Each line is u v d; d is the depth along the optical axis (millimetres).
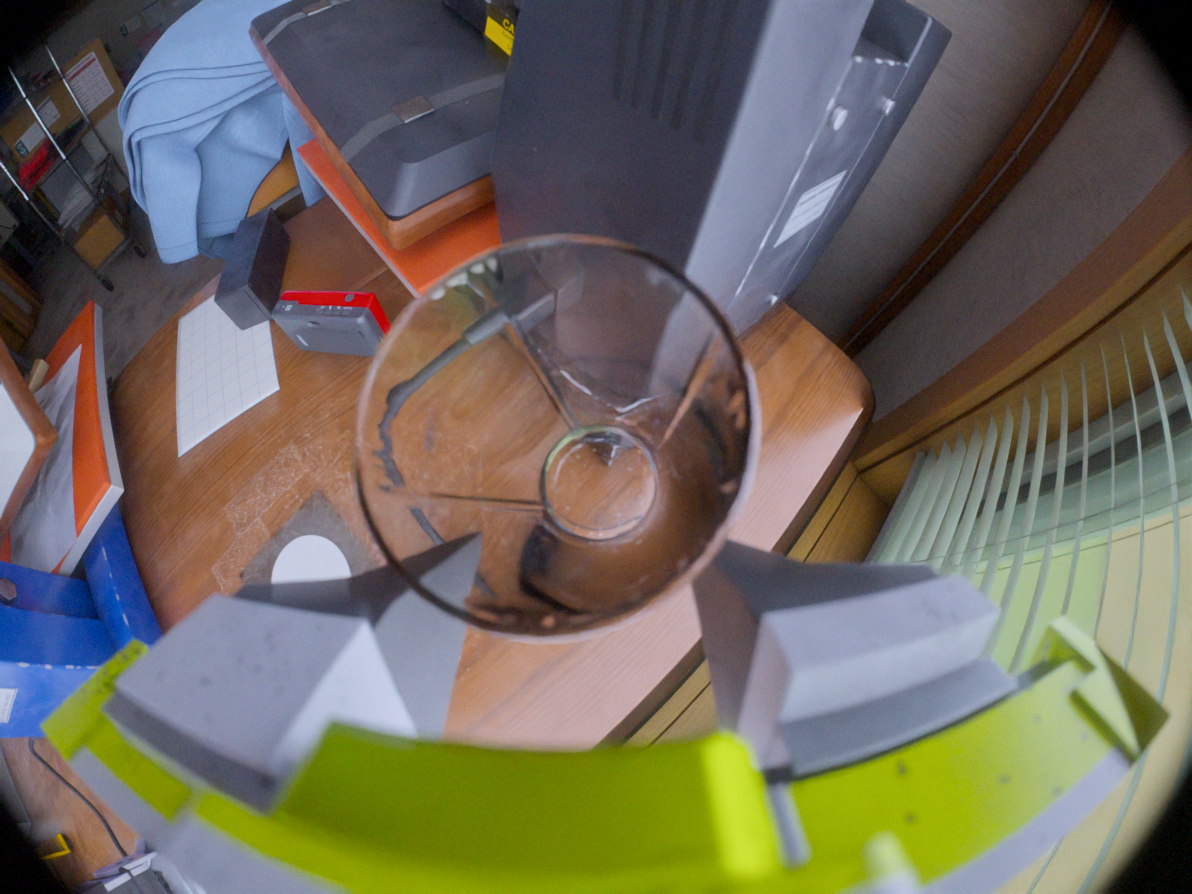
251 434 333
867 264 975
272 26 189
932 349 505
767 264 228
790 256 257
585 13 91
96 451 221
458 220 304
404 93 222
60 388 239
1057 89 248
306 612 53
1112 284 120
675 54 86
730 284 205
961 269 586
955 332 448
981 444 285
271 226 378
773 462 353
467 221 304
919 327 653
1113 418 151
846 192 233
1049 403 211
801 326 417
